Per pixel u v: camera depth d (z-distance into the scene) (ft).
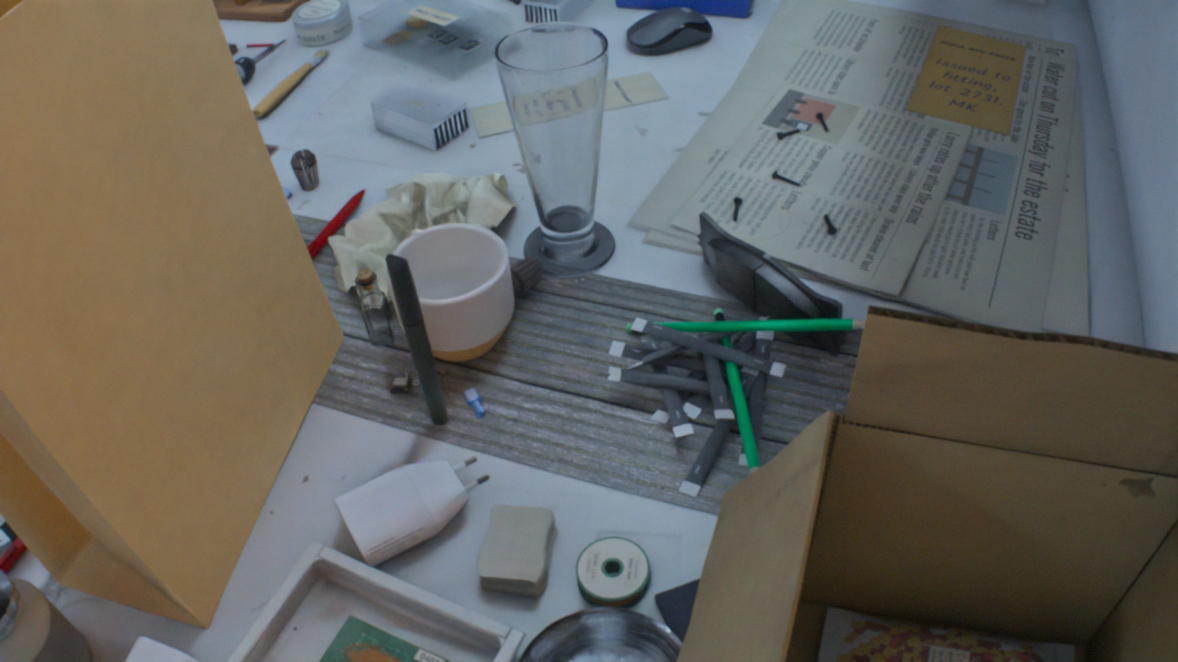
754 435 1.986
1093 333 2.178
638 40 3.288
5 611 1.403
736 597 1.262
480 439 2.047
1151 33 2.461
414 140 2.961
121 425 1.496
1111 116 2.934
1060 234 2.456
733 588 1.292
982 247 2.421
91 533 1.614
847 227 2.499
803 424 2.029
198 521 1.703
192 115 1.662
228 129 1.781
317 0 3.639
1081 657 1.529
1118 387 1.058
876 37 3.340
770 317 2.244
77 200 1.378
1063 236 2.449
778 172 2.701
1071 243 2.424
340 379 2.202
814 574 1.615
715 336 2.139
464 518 1.897
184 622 1.711
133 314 1.527
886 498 1.412
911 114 2.930
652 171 2.773
